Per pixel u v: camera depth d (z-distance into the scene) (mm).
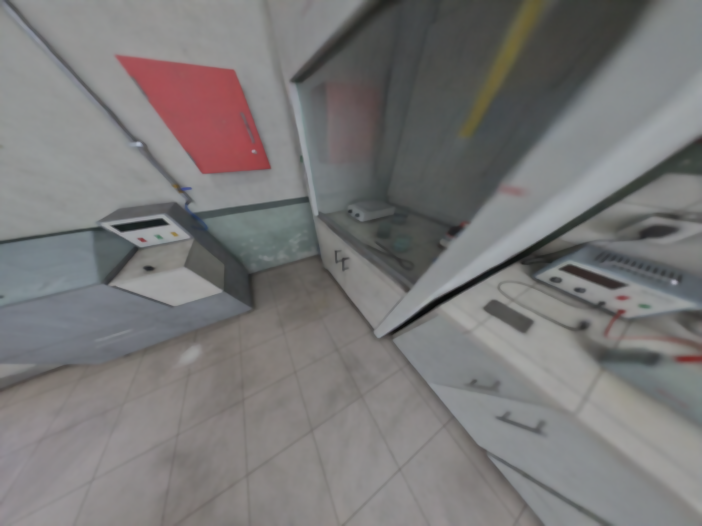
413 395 851
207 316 1046
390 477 645
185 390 883
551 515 480
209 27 580
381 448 706
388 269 598
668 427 276
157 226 793
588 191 232
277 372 945
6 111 536
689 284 382
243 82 707
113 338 833
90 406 835
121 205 834
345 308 1300
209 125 642
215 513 588
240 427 765
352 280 1003
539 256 643
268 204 1179
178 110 581
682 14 100
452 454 690
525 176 186
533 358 365
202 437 741
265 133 870
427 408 809
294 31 422
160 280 704
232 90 601
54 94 549
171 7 527
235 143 716
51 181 681
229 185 980
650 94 116
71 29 488
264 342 1089
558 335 406
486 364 434
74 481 649
